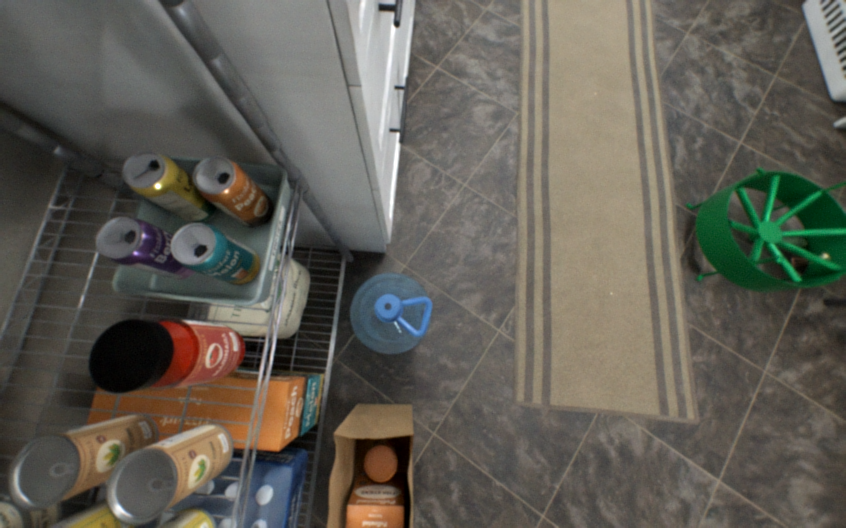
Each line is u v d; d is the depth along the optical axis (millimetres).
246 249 447
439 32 1330
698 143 1206
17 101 470
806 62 1297
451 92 1259
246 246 457
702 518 912
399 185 1162
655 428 969
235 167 405
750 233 987
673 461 947
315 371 1006
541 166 1177
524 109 1236
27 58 389
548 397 986
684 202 1148
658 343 1025
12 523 370
